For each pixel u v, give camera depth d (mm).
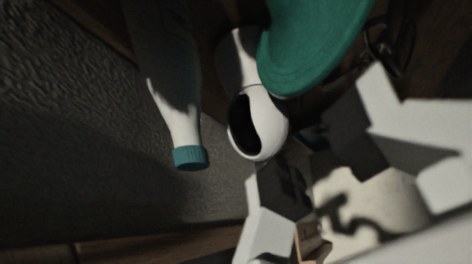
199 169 248
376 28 306
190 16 245
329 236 1283
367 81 58
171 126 224
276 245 80
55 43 239
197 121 229
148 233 287
